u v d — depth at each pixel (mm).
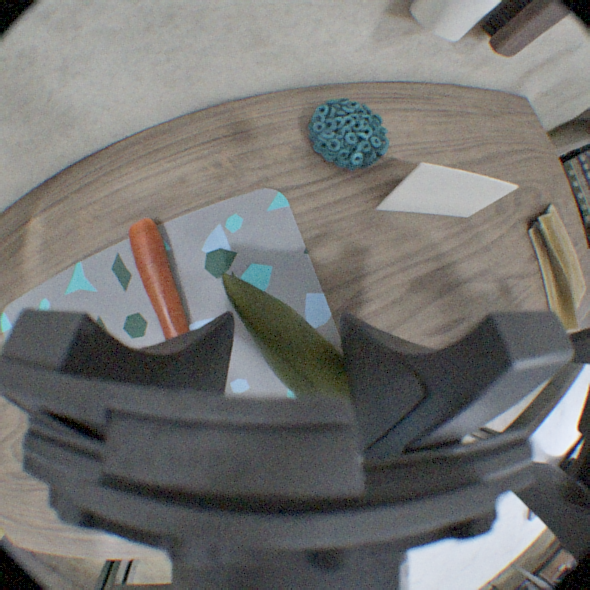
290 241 254
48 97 123
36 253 207
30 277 205
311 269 257
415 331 275
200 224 240
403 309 273
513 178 322
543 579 626
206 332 107
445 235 288
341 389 139
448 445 72
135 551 203
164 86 191
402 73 278
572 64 208
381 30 192
